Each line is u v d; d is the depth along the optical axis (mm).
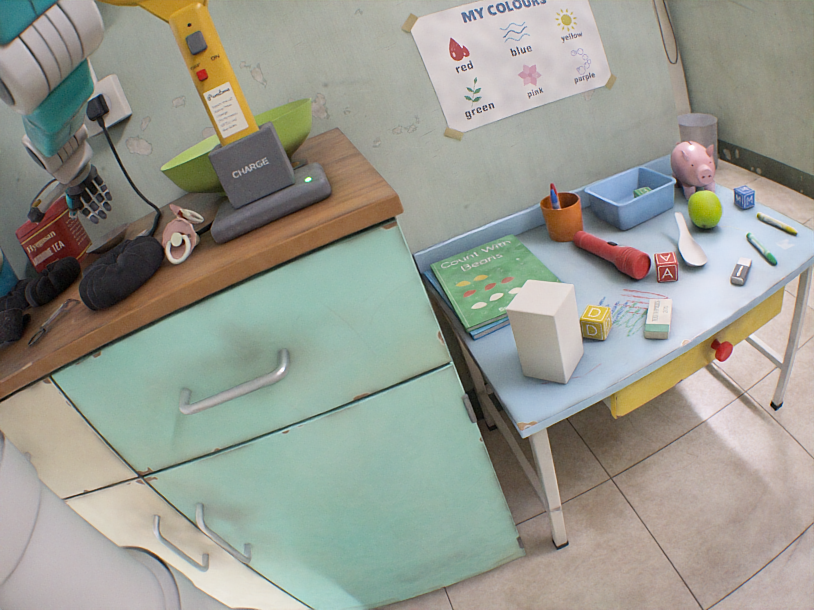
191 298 393
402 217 883
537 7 744
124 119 674
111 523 505
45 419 411
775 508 648
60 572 164
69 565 173
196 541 550
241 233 435
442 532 648
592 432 1018
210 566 585
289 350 445
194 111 704
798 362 898
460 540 672
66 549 178
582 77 827
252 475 509
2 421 397
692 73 1785
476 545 693
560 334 544
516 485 972
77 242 661
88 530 212
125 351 403
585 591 700
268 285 410
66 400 409
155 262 438
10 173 639
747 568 579
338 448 517
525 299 564
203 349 423
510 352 666
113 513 497
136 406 433
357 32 709
